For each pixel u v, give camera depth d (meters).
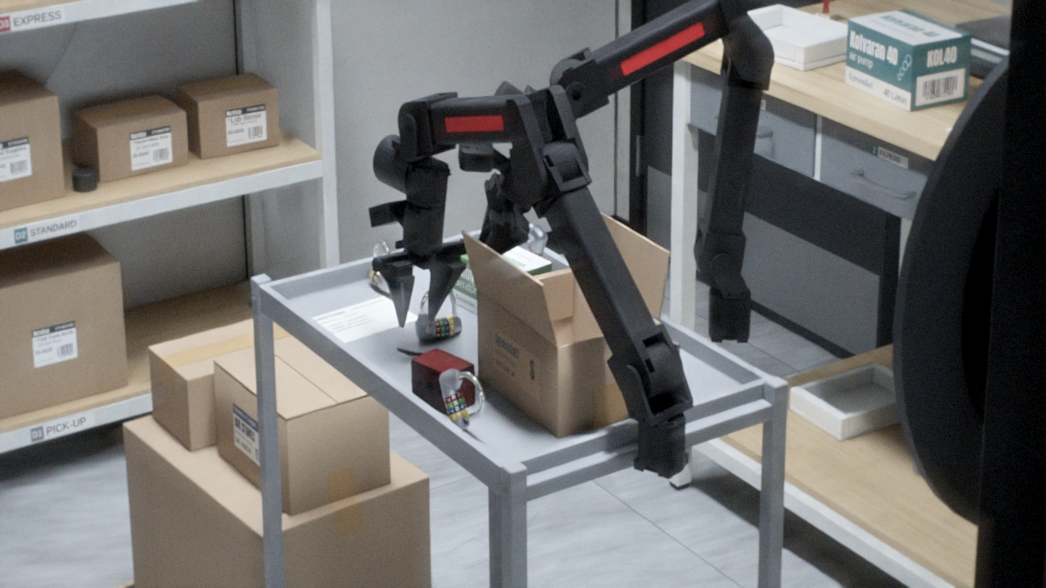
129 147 4.598
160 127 4.629
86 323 4.568
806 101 3.876
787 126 3.968
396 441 4.744
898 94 3.779
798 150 3.951
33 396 4.541
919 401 1.247
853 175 3.773
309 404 3.432
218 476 3.573
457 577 4.182
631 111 5.714
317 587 3.470
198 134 4.710
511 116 2.609
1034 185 0.947
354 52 5.273
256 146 4.781
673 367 2.555
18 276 4.502
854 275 5.030
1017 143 0.952
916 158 3.672
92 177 4.528
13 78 4.554
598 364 2.666
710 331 2.946
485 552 4.274
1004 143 0.959
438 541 4.318
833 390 4.500
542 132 2.643
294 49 5.174
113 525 4.395
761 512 2.798
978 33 4.014
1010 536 0.999
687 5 2.817
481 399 2.644
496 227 2.865
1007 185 0.962
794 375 4.628
